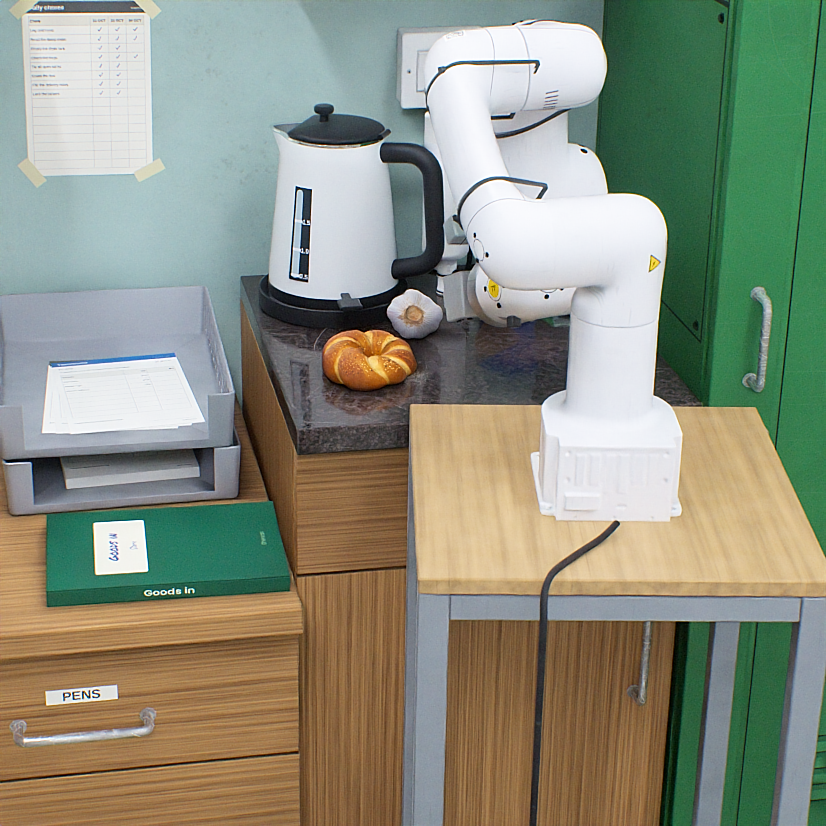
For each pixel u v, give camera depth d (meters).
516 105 1.780
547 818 2.261
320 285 2.231
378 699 2.148
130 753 1.946
